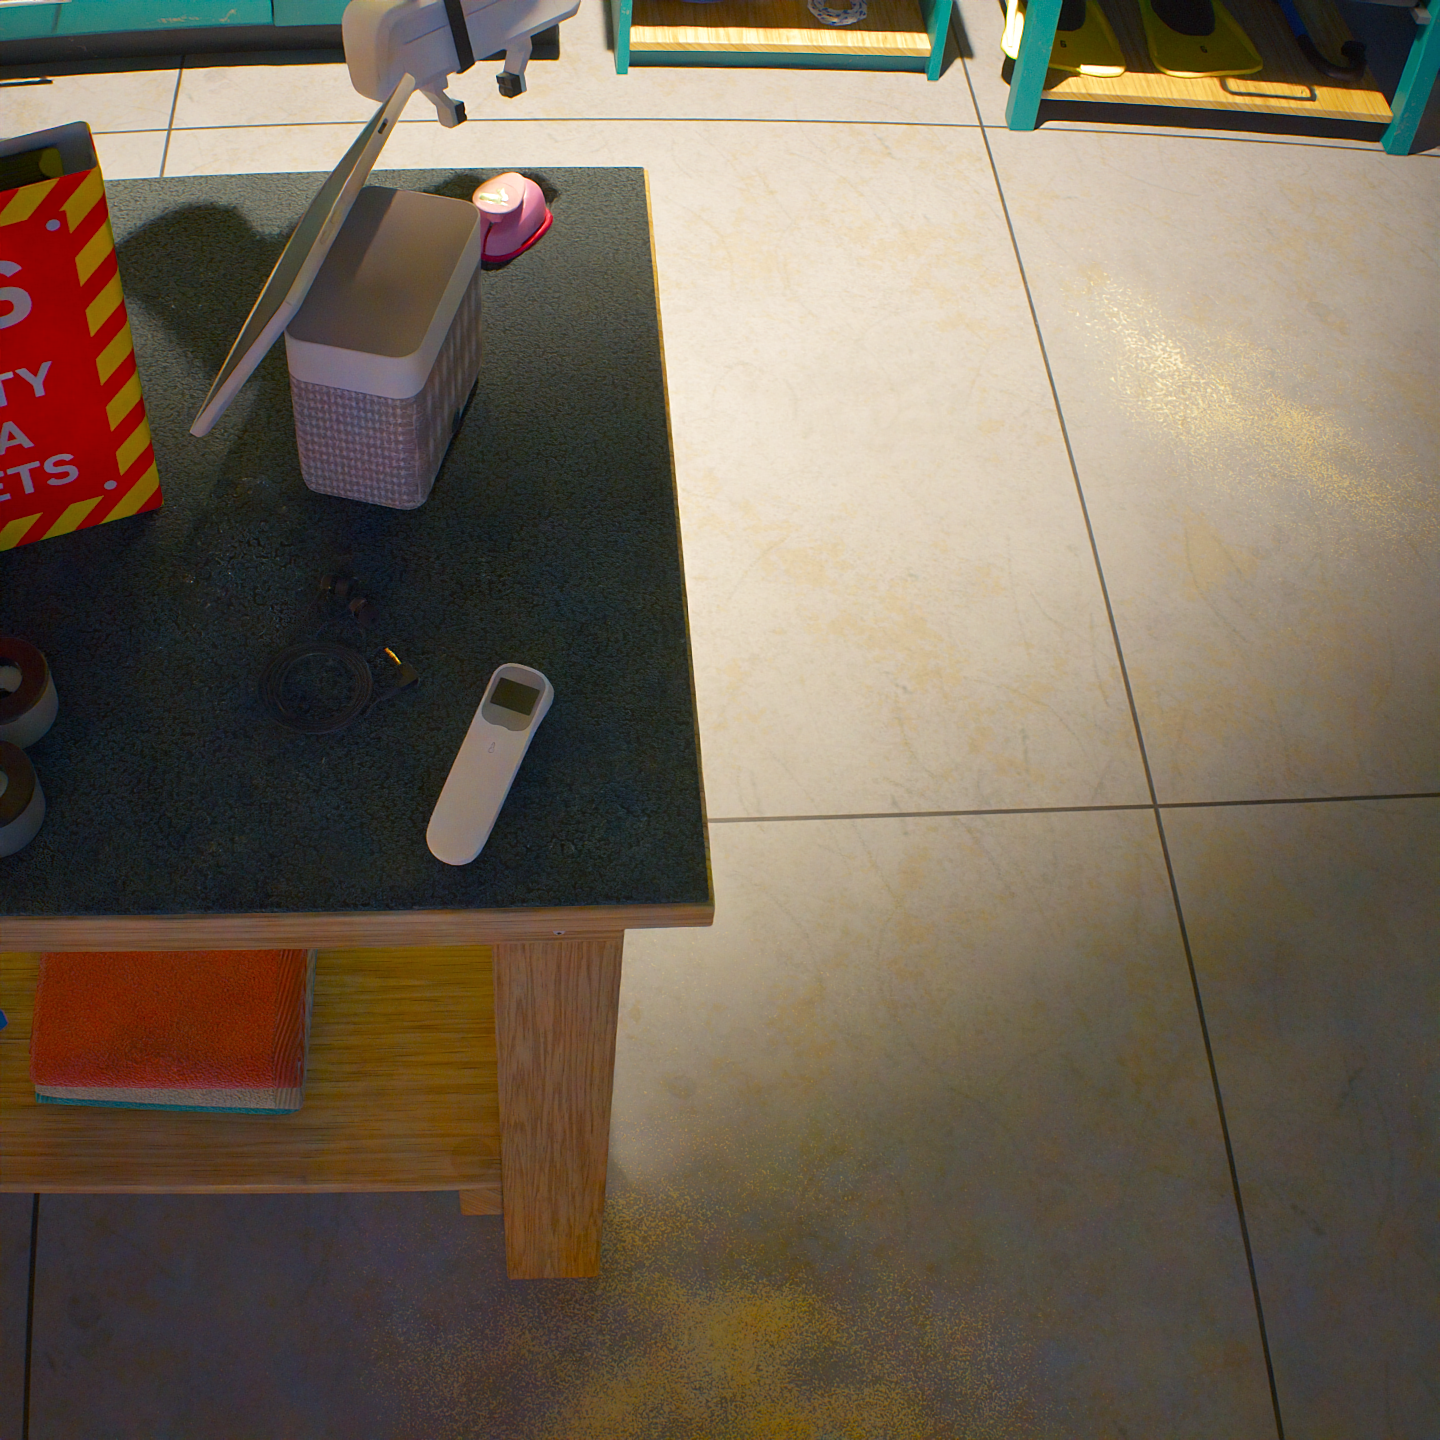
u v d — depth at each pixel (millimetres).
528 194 1546
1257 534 2522
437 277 1311
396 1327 1859
